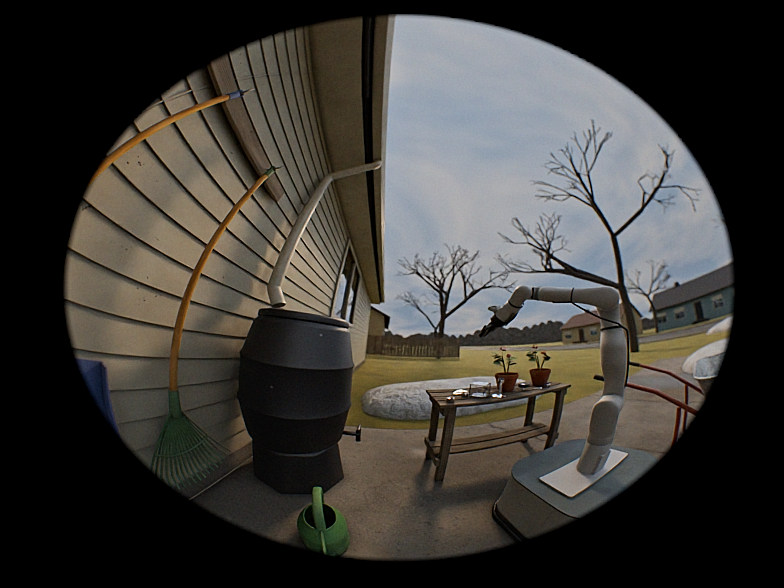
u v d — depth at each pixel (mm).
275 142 562
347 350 695
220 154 329
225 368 516
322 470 395
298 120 611
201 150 246
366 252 2962
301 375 496
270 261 850
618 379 273
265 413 397
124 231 130
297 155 786
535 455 349
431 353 8829
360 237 2520
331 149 1112
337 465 474
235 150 379
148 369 188
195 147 218
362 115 812
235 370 572
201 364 400
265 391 434
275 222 821
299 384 481
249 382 445
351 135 987
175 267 322
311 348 558
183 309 309
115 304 125
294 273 1143
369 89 607
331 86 526
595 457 155
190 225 342
